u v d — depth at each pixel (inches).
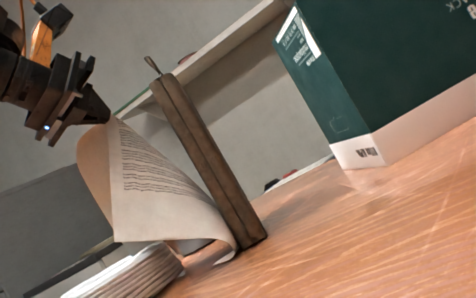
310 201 30.83
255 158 87.93
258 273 20.71
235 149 89.35
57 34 29.04
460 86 28.28
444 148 24.32
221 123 89.30
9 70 25.06
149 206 25.45
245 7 81.57
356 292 13.09
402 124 27.95
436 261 12.26
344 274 14.88
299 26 29.17
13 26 27.45
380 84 28.02
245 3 81.40
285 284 17.16
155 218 25.09
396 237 15.53
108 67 97.88
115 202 24.98
